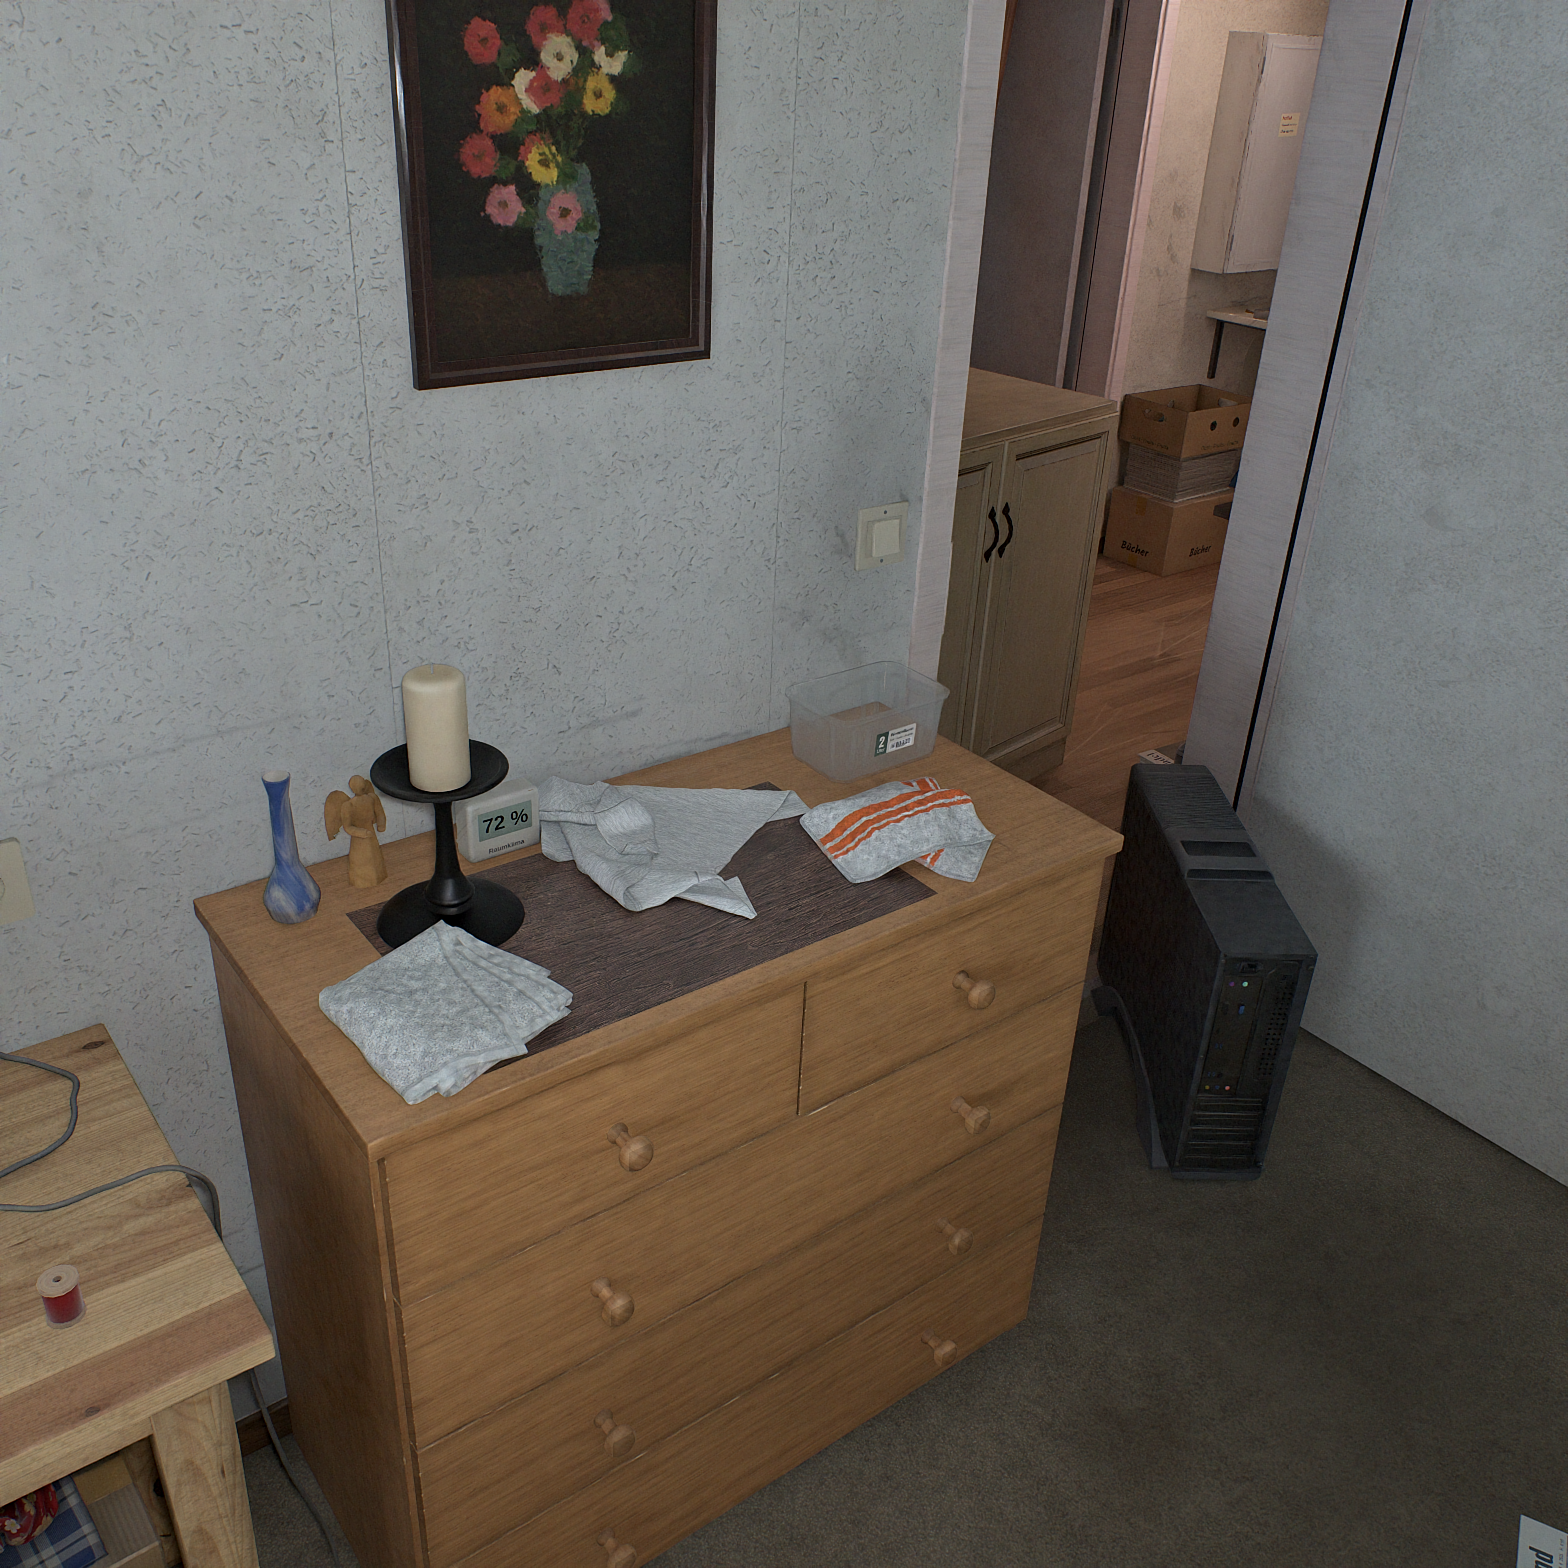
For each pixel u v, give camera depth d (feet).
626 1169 4.540
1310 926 9.048
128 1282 3.993
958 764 6.214
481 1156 4.327
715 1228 5.175
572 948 4.867
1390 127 7.560
